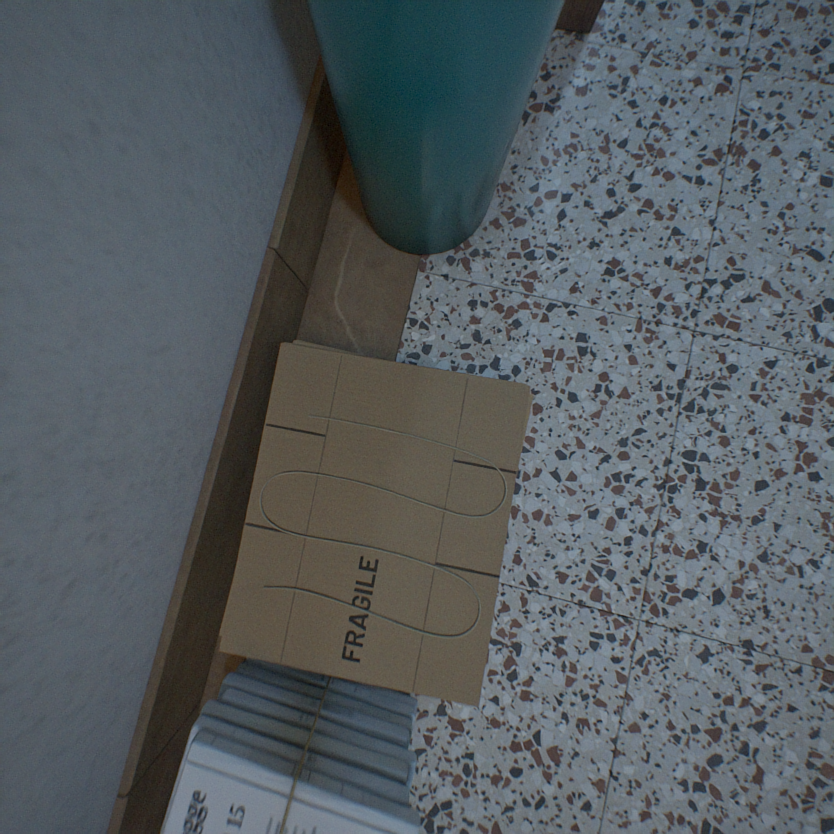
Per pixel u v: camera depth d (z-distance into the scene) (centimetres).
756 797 29.2
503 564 31.4
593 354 32.4
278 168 24.9
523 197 33.8
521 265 33.3
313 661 25.5
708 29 34.3
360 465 26.4
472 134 19.5
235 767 19.7
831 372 31.4
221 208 20.0
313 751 21.8
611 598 30.8
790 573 30.3
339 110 21.3
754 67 33.8
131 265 15.3
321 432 26.8
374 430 26.6
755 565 30.5
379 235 33.5
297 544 26.2
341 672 25.4
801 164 32.9
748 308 32.2
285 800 19.3
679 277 32.6
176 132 15.9
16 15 9.9
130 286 15.5
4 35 9.8
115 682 20.6
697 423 31.6
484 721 30.5
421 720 30.7
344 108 20.3
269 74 21.5
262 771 19.7
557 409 32.2
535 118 34.3
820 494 30.7
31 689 15.3
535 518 31.5
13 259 11.1
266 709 23.5
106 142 13.1
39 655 15.3
